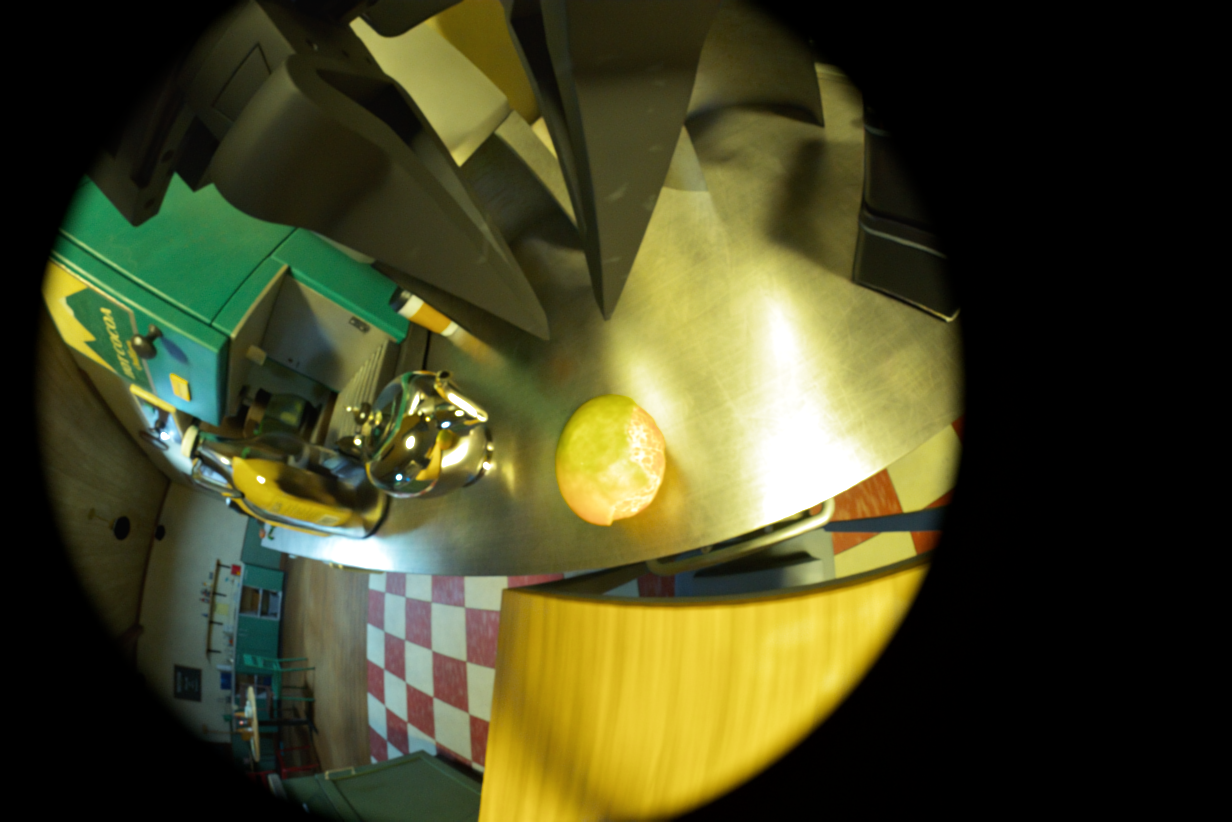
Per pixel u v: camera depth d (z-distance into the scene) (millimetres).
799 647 58
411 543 299
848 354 92
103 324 138
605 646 128
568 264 316
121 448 1412
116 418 1210
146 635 1435
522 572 192
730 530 114
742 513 114
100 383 841
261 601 3398
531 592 188
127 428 1394
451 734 821
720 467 133
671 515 142
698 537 125
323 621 2197
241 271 252
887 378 70
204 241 215
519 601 183
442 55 131
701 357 168
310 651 2168
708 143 223
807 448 99
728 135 203
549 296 315
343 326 410
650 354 198
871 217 56
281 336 411
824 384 101
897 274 59
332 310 382
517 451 252
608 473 121
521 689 141
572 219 250
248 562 3620
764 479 112
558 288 310
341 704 1417
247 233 269
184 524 2970
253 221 281
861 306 88
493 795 88
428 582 1463
